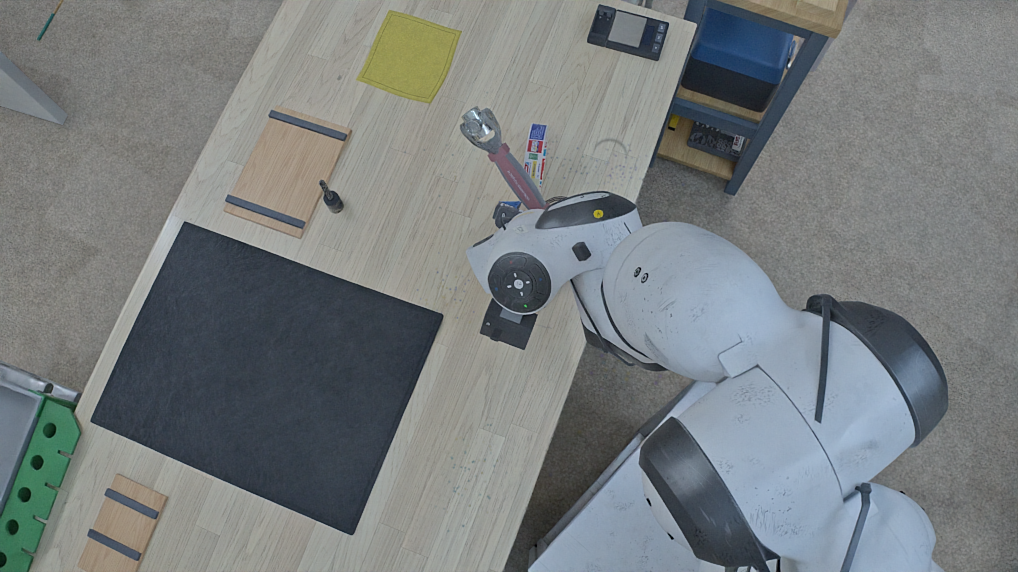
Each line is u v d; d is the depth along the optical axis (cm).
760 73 160.1
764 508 47.8
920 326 192.5
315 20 133.3
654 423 155.1
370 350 116.3
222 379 115.6
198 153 211.4
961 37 216.1
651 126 125.8
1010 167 204.2
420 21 132.5
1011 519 178.3
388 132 126.8
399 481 111.3
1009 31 216.5
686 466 48.8
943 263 197.0
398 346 116.4
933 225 200.0
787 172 205.2
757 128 172.5
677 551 107.7
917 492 181.1
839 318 51.0
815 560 50.3
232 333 117.6
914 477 182.2
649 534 108.4
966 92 210.9
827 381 48.5
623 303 59.6
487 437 112.7
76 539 109.8
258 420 113.8
